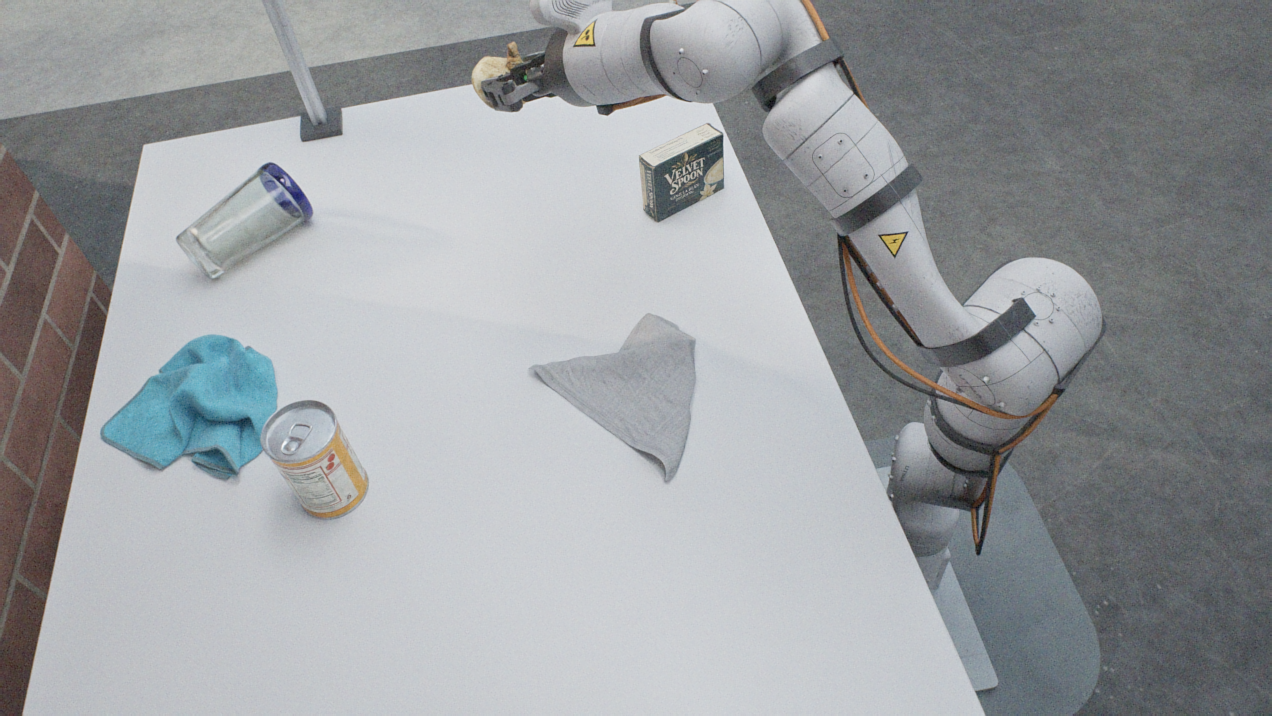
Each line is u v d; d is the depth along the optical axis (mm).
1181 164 2273
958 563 1341
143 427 1053
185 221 1281
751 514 929
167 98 2783
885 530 907
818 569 886
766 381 1032
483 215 1243
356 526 954
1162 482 1731
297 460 877
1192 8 2683
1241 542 1645
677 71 684
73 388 1166
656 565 902
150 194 1324
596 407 1024
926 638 837
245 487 995
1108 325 1975
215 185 1326
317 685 851
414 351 1099
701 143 1164
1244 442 1772
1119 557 1645
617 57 749
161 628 898
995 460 863
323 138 1377
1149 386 1869
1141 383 1875
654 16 704
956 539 1365
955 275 2097
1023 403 682
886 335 2003
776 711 806
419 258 1199
